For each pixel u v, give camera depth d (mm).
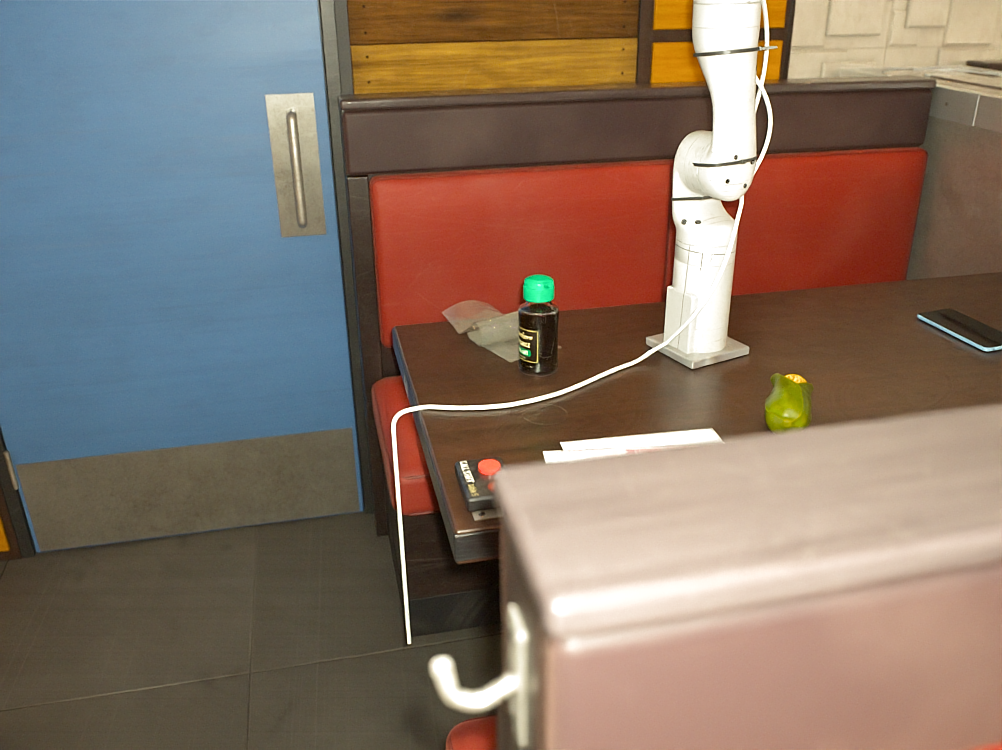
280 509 2272
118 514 2176
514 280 1972
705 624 389
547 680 398
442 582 1860
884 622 412
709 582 376
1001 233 1919
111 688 1767
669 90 1909
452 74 1929
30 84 1749
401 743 1639
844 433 490
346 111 1787
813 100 1994
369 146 1819
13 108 1760
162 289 1977
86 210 1872
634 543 399
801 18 2390
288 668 1819
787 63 2079
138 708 1718
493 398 1280
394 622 1946
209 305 2015
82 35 1735
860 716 437
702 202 1342
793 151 2042
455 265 1927
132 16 1741
